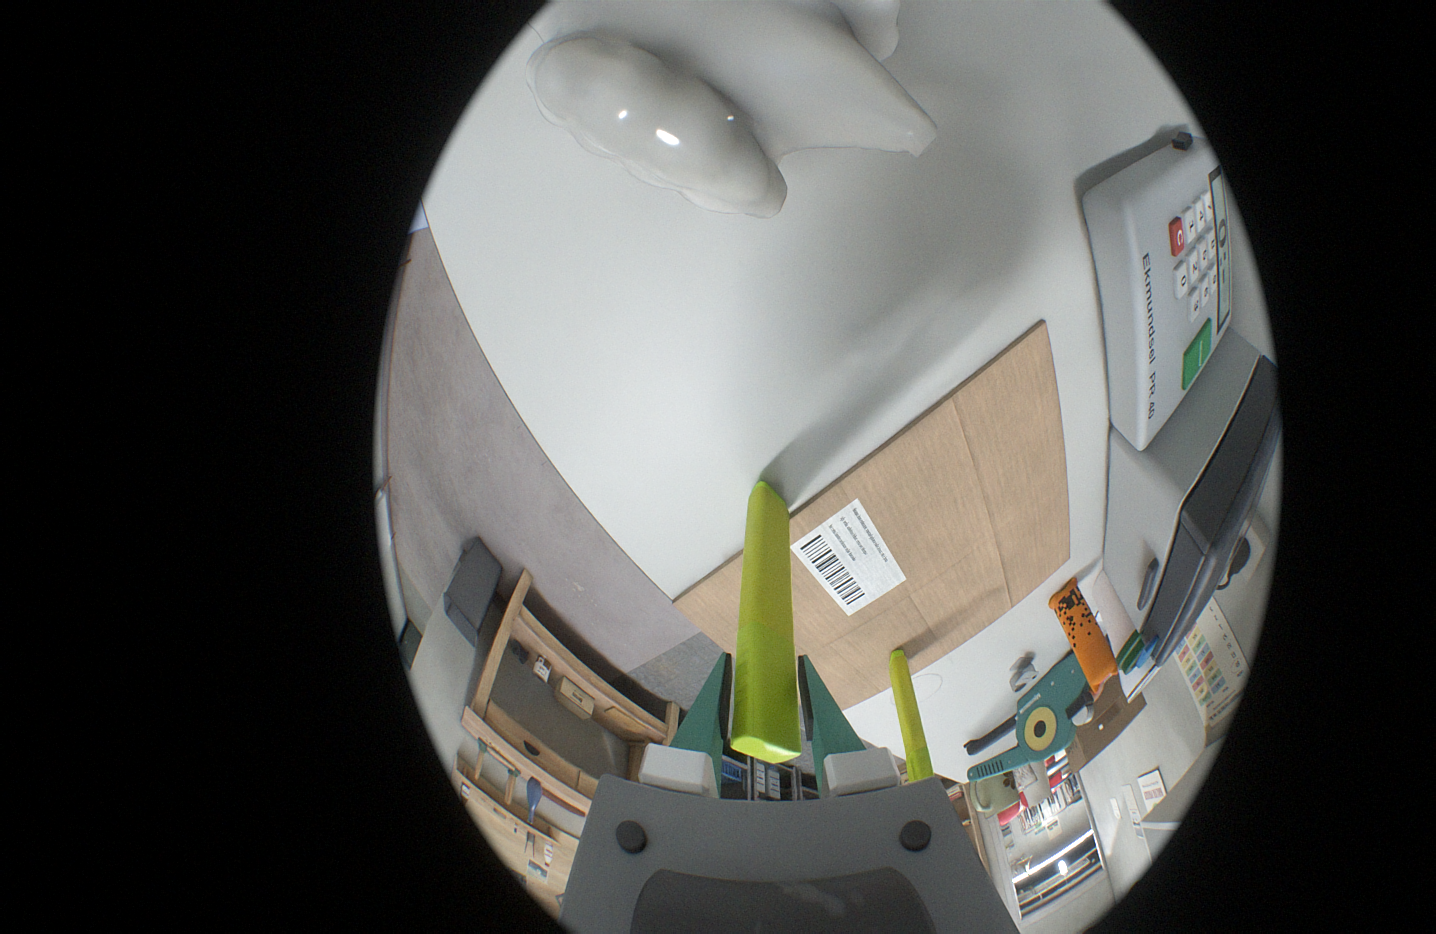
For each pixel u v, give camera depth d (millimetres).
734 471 191
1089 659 234
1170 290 112
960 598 262
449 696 707
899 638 274
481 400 913
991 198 139
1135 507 188
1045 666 397
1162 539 154
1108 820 1113
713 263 142
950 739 455
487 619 1247
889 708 350
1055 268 156
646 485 187
